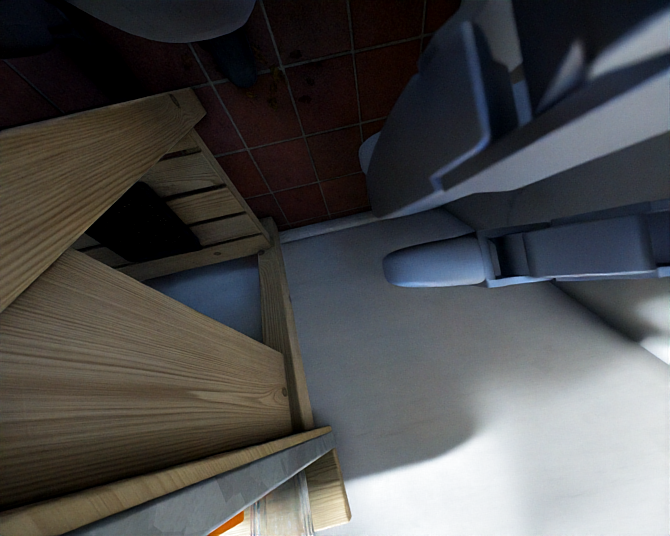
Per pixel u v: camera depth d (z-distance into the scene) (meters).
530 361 0.423
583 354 0.418
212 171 0.444
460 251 0.077
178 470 0.105
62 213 0.123
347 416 0.407
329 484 0.310
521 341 0.452
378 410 0.406
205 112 0.504
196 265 0.653
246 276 0.733
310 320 0.569
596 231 0.060
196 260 0.637
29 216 0.108
